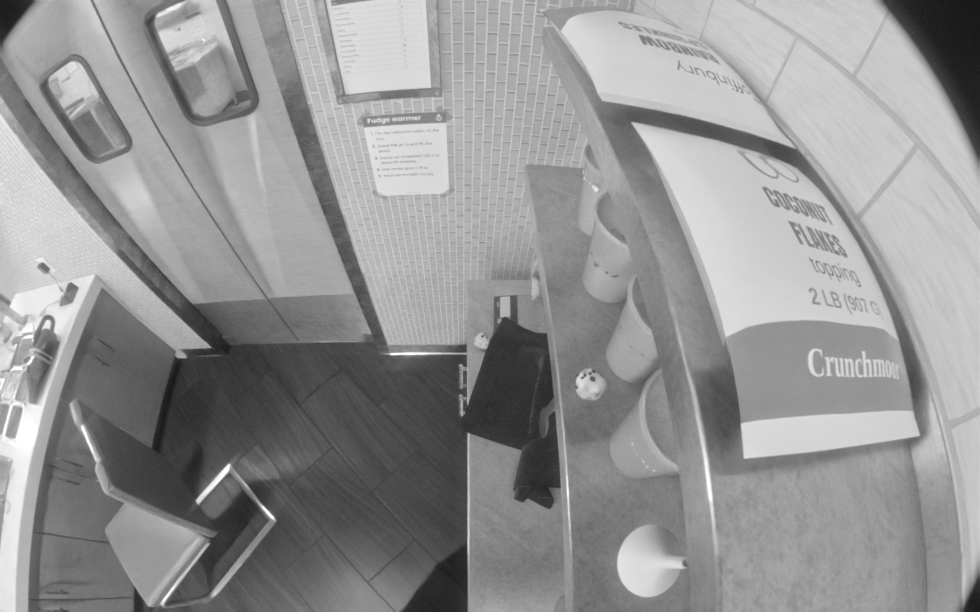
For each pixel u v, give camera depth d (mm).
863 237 213
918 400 162
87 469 1222
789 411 149
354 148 921
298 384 1976
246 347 2078
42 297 1234
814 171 255
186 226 1194
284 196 1131
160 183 988
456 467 1789
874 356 144
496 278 1467
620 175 277
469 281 1136
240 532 1637
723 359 202
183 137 851
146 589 1069
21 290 1263
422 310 1675
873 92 151
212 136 873
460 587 1553
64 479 1047
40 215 883
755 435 151
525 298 1073
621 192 280
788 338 154
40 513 907
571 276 599
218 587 1493
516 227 1211
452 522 1680
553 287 589
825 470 169
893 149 153
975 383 107
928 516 136
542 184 698
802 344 151
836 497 161
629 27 301
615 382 520
